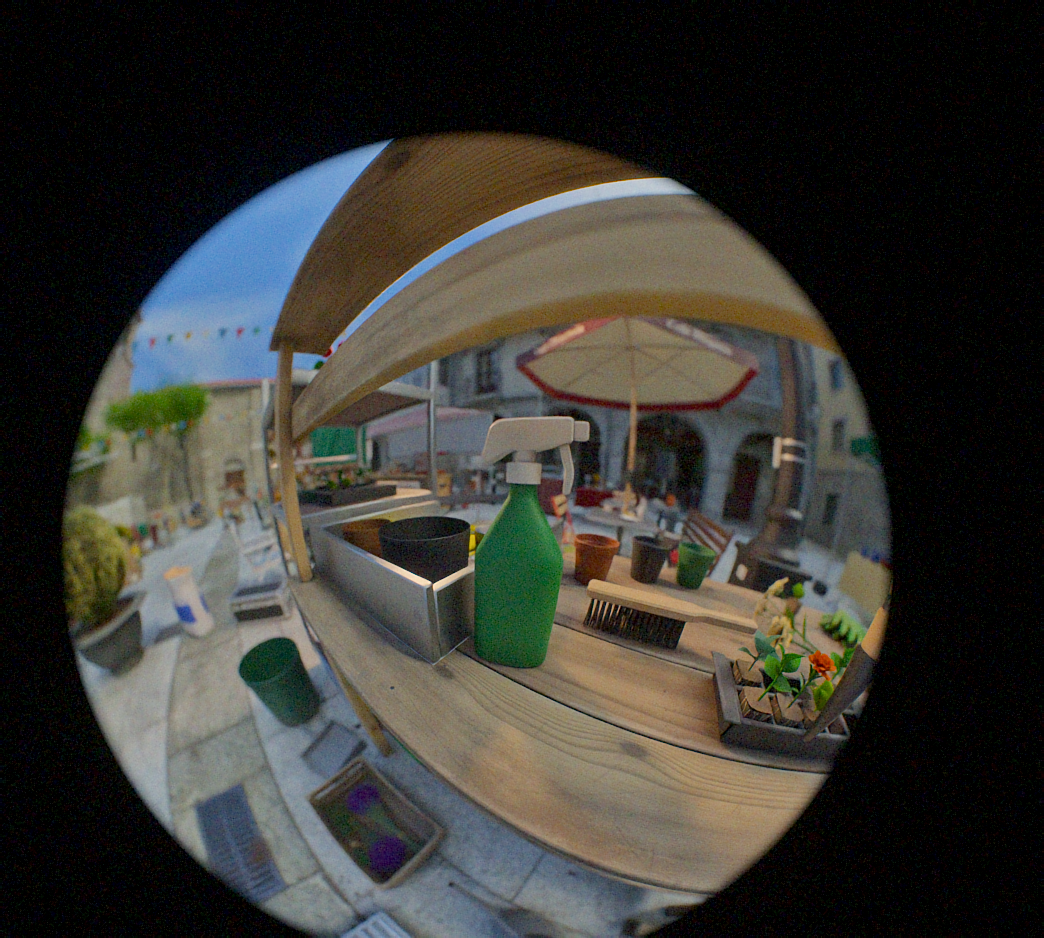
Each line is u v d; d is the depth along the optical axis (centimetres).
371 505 66.6
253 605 136.5
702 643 25.5
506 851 40.5
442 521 48.0
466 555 39.7
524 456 19.8
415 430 764.9
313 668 114.3
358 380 16.4
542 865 34.2
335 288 18.1
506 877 31.4
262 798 39.4
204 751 42.5
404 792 60.5
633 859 5.7
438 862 36.3
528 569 21.6
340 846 29.2
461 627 29.5
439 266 8.5
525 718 19.7
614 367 200.2
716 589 39.7
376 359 14.2
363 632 31.3
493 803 12.0
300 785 51.7
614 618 30.1
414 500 79.5
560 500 208.5
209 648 102.9
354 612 35.8
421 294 10.0
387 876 28.4
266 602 141.8
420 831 46.2
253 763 51.3
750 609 30.5
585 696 21.5
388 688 22.7
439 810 55.2
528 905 21.0
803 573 35.3
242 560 261.5
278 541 90.3
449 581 26.0
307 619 33.5
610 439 623.1
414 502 79.7
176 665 75.8
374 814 46.8
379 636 30.8
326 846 32.9
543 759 15.4
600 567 42.2
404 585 24.9
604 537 47.3
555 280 6.0
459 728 18.8
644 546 42.3
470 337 10.2
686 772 10.6
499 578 22.8
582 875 27.9
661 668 23.2
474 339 10.4
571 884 25.7
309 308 20.5
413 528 47.6
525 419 18.6
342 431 314.0
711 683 18.6
